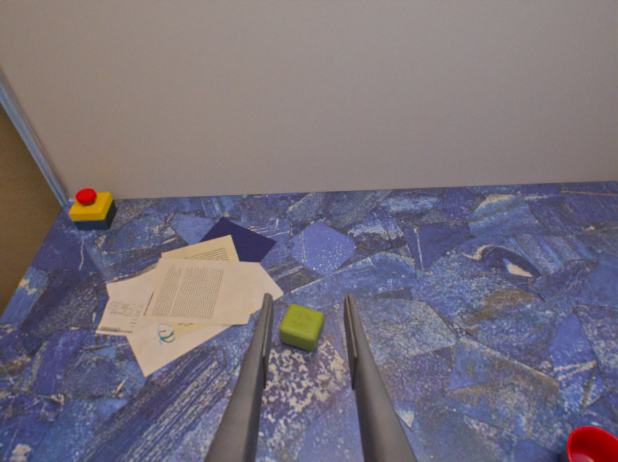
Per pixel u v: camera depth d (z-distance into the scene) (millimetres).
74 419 600
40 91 755
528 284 786
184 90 773
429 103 829
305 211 931
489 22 721
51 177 873
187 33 699
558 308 747
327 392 632
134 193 946
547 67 790
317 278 792
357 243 860
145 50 715
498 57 768
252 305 745
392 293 768
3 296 1469
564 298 763
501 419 605
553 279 795
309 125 847
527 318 731
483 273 805
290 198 963
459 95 820
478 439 585
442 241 866
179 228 888
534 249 852
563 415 610
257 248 847
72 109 785
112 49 710
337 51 739
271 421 600
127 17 675
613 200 967
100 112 794
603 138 923
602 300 760
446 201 960
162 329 708
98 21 676
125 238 865
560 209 943
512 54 766
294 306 687
